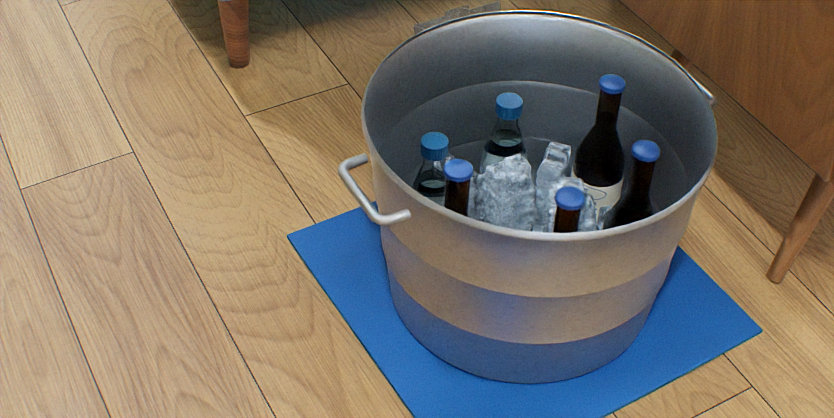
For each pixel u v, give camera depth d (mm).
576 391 1191
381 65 1183
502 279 1060
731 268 1334
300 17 1698
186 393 1186
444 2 1735
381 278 1305
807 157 1165
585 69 1283
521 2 1740
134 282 1299
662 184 1259
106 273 1309
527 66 1298
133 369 1207
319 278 1303
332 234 1355
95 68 1600
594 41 1257
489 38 1269
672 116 1217
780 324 1270
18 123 1508
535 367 1169
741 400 1191
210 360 1219
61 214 1379
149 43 1646
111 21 1688
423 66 1245
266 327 1255
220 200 1403
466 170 1080
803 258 1348
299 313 1271
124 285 1296
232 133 1497
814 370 1221
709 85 1598
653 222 1019
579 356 1167
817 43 1092
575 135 1340
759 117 1217
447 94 1294
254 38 1657
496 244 1023
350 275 1307
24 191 1409
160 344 1233
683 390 1200
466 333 1149
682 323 1262
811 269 1335
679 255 1340
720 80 1259
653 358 1225
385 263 1322
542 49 1282
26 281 1296
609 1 1750
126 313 1265
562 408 1175
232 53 1581
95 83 1574
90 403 1171
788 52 1138
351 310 1268
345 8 1718
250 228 1368
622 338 1190
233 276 1310
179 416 1163
